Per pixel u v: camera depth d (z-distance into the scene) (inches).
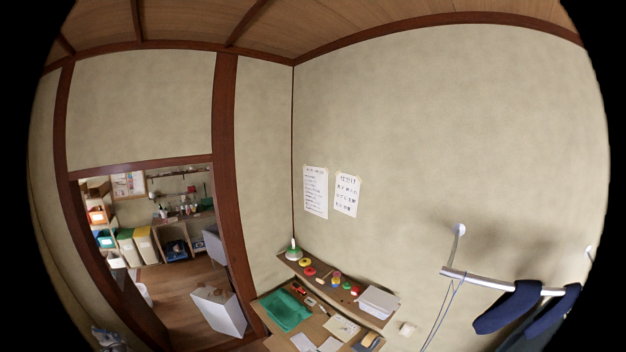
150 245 66.50
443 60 18.78
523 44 8.26
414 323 23.79
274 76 39.86
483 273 15.82
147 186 77.05
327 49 32.67
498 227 15.10
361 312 25.93
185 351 26.69
